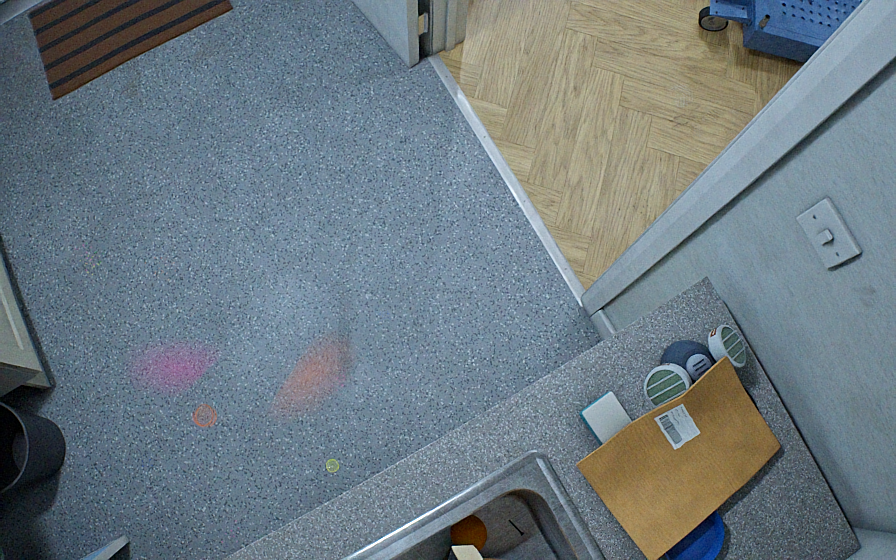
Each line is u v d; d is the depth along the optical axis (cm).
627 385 116.6
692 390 107.7
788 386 121.9
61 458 193.5
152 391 201.8
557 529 113.3
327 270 212.1
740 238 114.2
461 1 207.6
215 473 197.3
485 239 216.1
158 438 198.8
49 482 194.0
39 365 186.6
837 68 73.3
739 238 114.5
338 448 200.5
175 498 195.1
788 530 111.8
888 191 76.7
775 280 110.1
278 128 221.9
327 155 220.4
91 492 194.1
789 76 234.1
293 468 198.7
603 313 200.0
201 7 230.6
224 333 206.6
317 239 214.1
